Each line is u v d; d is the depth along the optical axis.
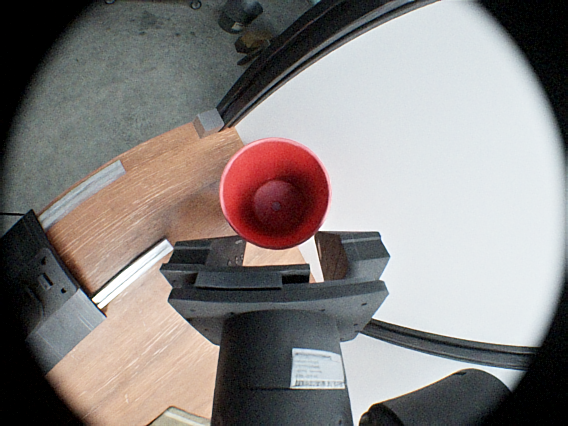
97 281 0.180
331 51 0.152
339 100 0.189
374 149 0.198
